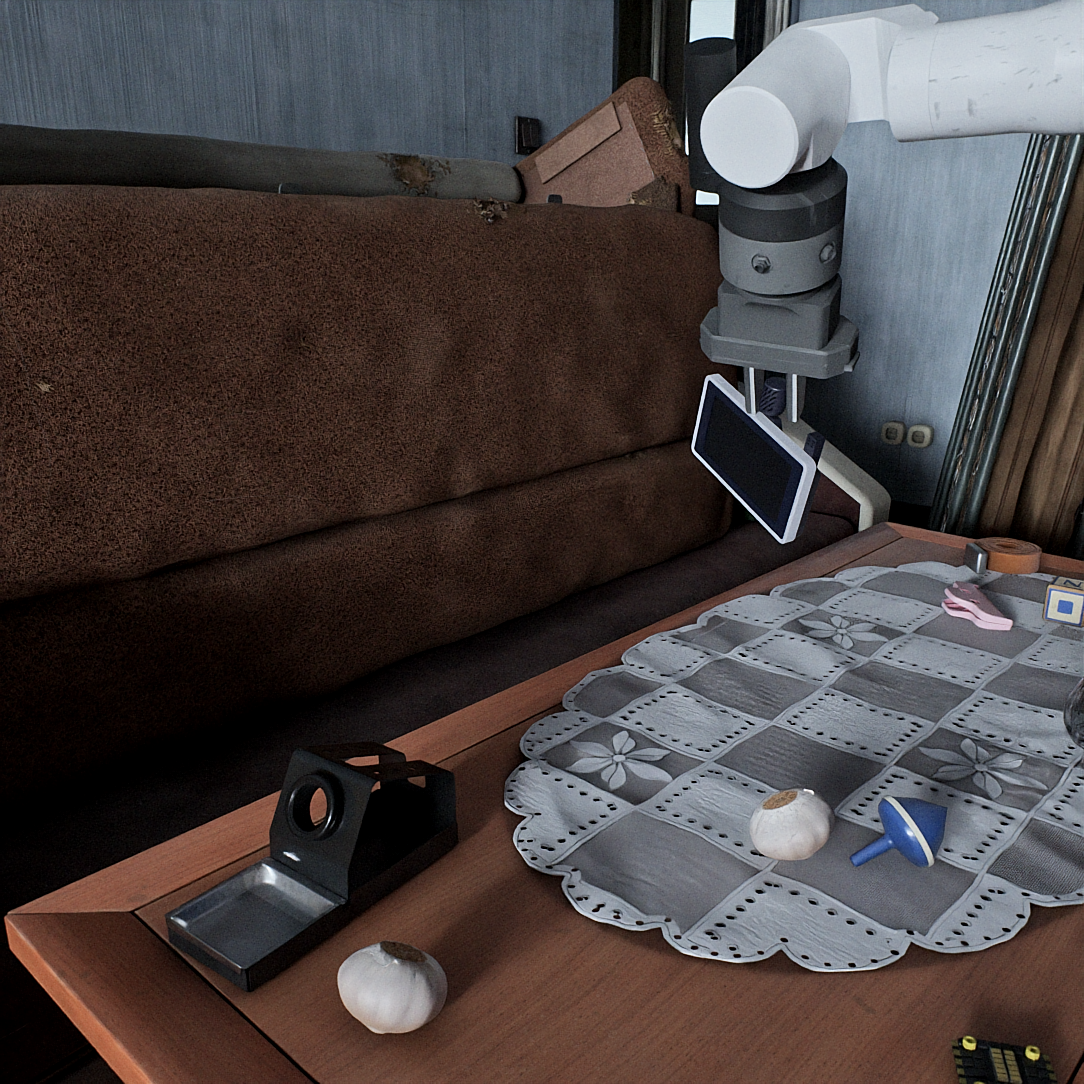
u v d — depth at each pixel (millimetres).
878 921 631
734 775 793
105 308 914
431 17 2025
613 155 1754
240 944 592
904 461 3287
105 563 927
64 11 1488
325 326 1082
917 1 2943
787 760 822
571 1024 547
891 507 3337
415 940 611
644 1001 564
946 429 3180
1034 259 1875
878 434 3321
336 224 1103
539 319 1319
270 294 1034
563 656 1340
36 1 1456
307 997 566
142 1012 553
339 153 1599
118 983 574
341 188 1592
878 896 650
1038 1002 565
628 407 1464
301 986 574
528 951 603
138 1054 525
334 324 1090
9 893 852
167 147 1380
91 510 915
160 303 951
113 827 951
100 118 1558
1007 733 860
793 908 634
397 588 1202
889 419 3286
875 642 1048
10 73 1448
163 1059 522
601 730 870
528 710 904
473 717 890
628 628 1439
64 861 895
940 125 598
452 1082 510
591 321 1395
